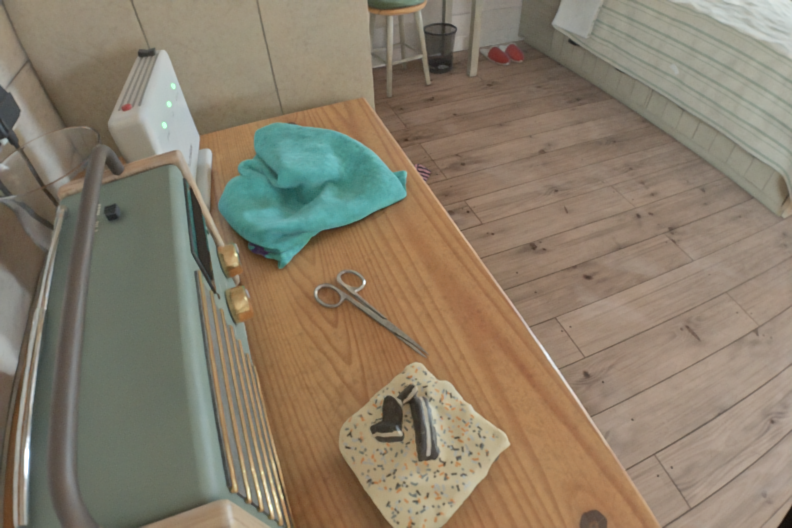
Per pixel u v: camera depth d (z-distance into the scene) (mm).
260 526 150
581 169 1743
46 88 487
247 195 421
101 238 220
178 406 152
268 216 402
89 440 143
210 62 543
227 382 192
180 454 139
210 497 131
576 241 1462
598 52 2049
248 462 181
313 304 354
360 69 621
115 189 251
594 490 241
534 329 1230
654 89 1799
